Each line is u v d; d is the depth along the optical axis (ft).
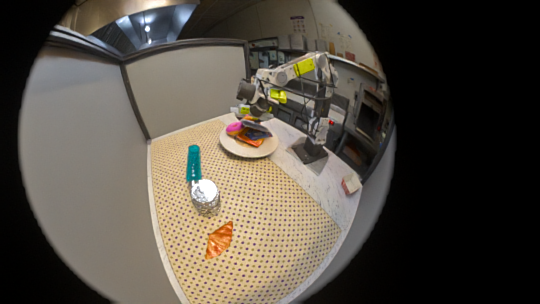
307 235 0.539
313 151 1.213
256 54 15.056
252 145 1.703
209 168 1.581
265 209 0.959
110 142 0.851
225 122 2.612
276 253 0.535
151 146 2.248
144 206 1.025
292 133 1.899
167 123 2.463
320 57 0.554
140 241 0.576
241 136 1.758
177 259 0.637
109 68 0.988
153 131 2.409
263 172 1.359
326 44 1.633
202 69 2.166
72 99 0.360
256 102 1.220
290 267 0.341
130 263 0.298
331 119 2.067
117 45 4.180
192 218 1.020
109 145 0.818
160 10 3.353
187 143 2.149
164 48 1.625
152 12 3.284
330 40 1.440
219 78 2.413
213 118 2.872
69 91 0.317
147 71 1.756
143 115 2.146
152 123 2.314
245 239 0.751
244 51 2.220
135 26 4.139
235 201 1.120
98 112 0.719
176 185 1.407
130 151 1.290
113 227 0.416
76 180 0.306
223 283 0.398
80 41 0.224
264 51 5.344
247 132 1.808
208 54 2.030
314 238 0.465
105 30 2.053
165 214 1.070
